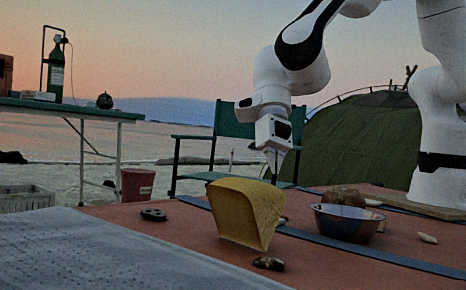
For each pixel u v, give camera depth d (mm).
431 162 1132
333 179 3717
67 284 364
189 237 624
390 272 552
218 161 8839
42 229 521
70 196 3471
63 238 492
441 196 1116
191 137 2075
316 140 3992
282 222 761
